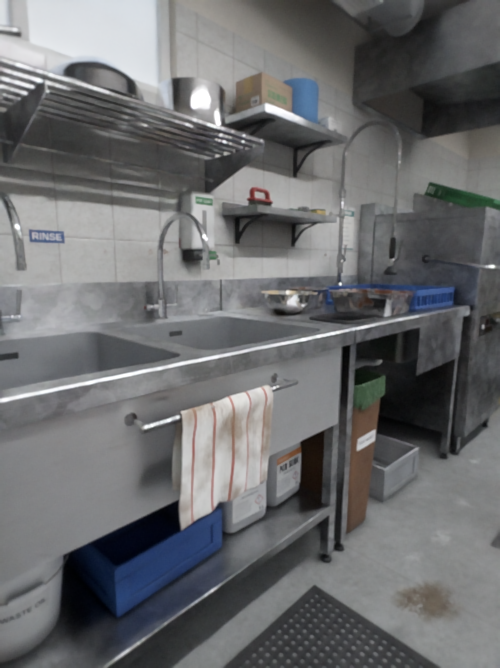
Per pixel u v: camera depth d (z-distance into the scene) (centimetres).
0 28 104.6
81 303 145.5
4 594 88.0
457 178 381.2
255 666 117.4
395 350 203.5
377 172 279.6
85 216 144.6
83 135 140.6
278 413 121.7
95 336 134.0
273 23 195.6
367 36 251.3
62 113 125.4
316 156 231.1
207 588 114.2
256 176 200.4
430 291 203.3
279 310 179.3
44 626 97.3
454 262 229.7
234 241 195.6
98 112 123.5
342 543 165.8
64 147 136.8
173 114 127.0
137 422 83.5
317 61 221.5
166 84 138.6
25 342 121.7
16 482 71.8
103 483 83.8
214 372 99.7
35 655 94.4
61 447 76.7
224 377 104.2
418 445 261.6
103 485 83.9
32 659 93.4
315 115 191.0
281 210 183.7
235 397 97.2
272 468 148.9
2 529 71.2
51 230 137.2
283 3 198.5
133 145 153.8
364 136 262.8
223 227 189.7
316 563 157.9
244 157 162.8
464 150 384.6
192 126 138.8
